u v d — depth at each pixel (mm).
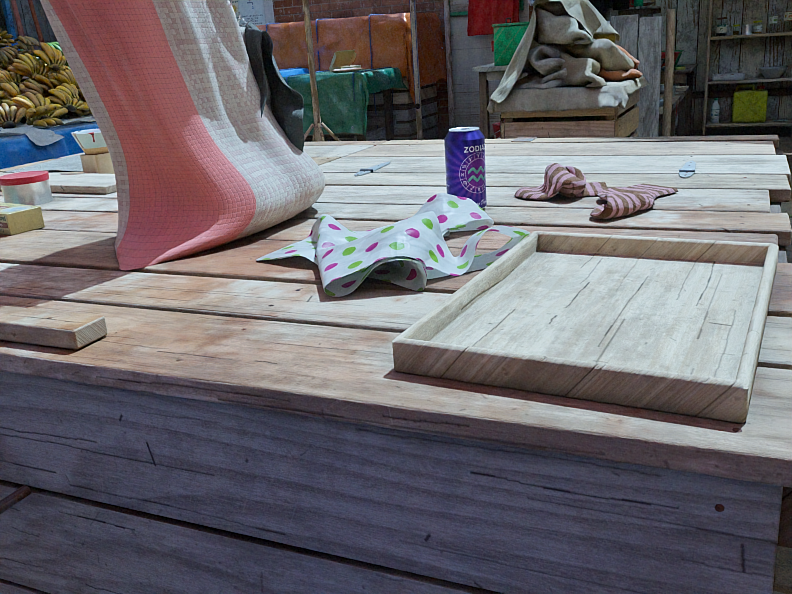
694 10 6786
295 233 1114
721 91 6877
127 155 1038
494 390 584
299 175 1157
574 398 562
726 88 6876
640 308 706
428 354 607
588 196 1214
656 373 528
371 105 7434
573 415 538
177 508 721
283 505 665
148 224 1051
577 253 889
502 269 811
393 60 7132
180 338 737
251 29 1112
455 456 578
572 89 3226
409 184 1424
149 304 844
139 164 1040
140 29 924
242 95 1090
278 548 687
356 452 615
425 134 7711
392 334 709
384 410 577
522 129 3392
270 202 1090
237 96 1085
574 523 555
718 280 765
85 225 1270
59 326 726
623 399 543
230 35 1060
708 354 601
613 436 510
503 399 568
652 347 621
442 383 602
